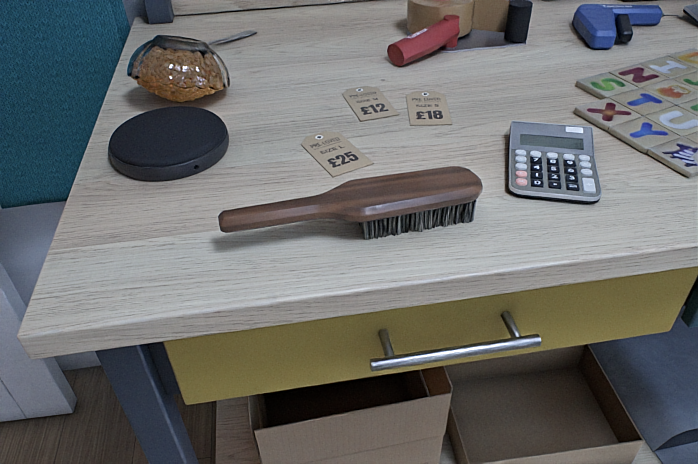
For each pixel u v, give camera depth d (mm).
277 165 622
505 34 868
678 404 1094
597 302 601
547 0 1020
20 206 1219
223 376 577
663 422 1077
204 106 734
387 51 817
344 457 938
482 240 517
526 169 585
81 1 900
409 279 480
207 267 498
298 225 540
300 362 583
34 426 1403
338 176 602
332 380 611
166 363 578
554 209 549
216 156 620
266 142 660
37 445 1363
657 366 1162
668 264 516
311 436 867
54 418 1419
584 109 686
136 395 570
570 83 759
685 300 655
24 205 1110
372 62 828
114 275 493
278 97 748
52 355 461
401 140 656
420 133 667
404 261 498
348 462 950
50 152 1051
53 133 1029
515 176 576
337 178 599
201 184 597
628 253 500
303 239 524
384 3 1028
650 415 1101
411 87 762
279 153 641
